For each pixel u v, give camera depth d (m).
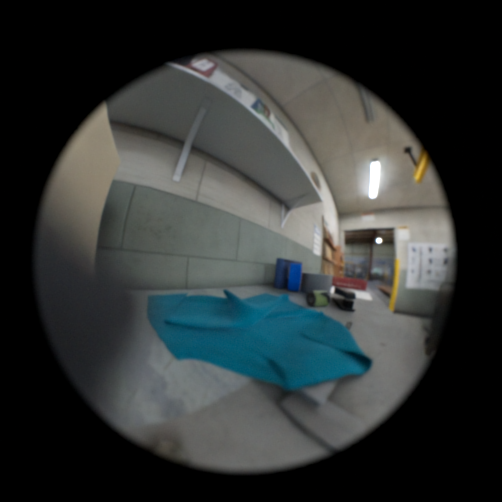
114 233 0.205
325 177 1.728
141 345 0.087
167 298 0.234
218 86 0.110
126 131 0.149
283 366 0.083
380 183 1.248
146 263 0.268
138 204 0.237
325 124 0.762
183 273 0.340
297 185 0.491
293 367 0.078
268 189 0.566
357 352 0.081
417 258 1.194
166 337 0.111
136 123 0.152
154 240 0.278
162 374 0.064
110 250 0.201
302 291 0.457
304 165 1.002
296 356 0.095
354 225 2.605
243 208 0.481
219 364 0.090
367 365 0.064
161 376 0.062
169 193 0.289
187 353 0.096
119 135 0.141
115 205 0.196
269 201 0.598
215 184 0.386
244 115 0.196
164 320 0.146
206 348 0.110
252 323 0.165
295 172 0.407
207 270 0.394
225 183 0.413
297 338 0.138
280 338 0.139
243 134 0.262
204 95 0.129
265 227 0.584
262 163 0.388
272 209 0.618
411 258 1.331
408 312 1.246
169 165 0.271
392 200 1.451
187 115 0.181
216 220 0.403
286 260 0.507
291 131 0.847
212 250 0.402
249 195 0.499
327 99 0.441
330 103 0.472
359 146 0.837
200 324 0.145
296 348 0.112
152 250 0.277
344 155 1.106
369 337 0.114
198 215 0.358
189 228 0.343
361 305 0.268
